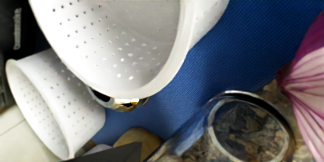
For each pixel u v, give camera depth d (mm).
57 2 167
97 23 181
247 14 131
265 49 134
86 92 254
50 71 239
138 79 138
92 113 261
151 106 223
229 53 150
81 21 175
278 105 148
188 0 83
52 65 245
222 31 146
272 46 130
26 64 238
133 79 142
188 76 179
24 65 236
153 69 141
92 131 272
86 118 254
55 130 323
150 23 171
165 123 222
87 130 261
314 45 72
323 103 88
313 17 110
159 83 112
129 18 182
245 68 147
